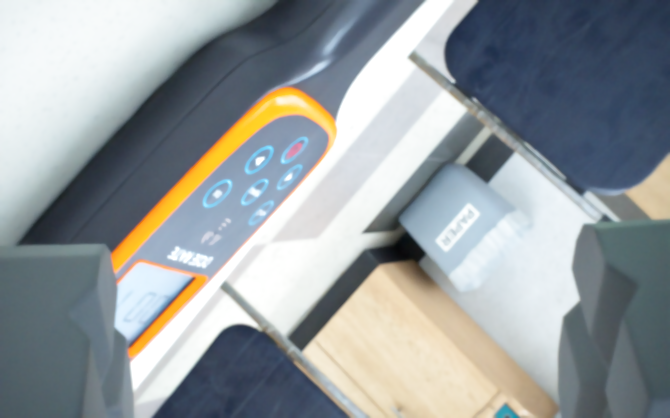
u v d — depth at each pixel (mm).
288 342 1213
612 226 74
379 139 3128
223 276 579
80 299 69
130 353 447
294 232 3179
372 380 3743
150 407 3390
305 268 3496
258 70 379
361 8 394
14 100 335
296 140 406
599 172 1052
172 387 3403
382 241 3907
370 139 3076
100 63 355
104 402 76
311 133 411
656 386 64
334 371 3793
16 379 64
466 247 3706
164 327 453
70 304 69
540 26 1057
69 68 345
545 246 3859
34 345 66
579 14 1046
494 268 3878
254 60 381
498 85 1070
